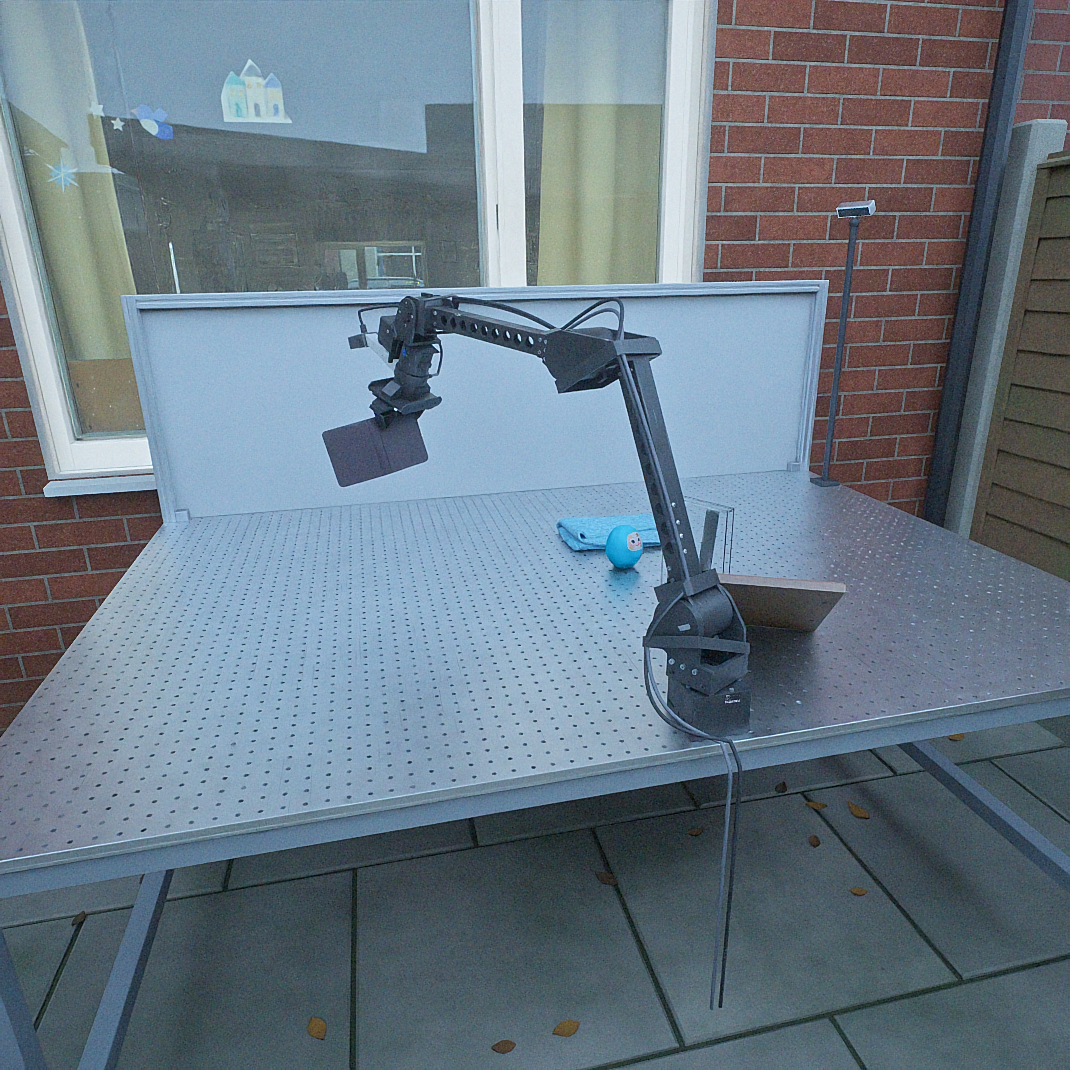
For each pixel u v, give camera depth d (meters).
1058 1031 1.396
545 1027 1.419
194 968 1.555
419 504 2.030
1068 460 2.158
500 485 2.115
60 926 1.660
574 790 0.966
